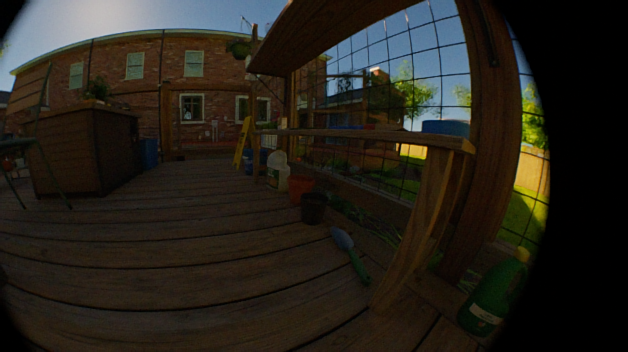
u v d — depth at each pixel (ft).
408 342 0.510
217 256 1.509
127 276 1.061
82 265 0.988
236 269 1.354
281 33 1.961
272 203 2.859
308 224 2.137
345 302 0.957
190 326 0.778
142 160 5.067
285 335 0.761
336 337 0.703
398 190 7.396
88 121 2.159
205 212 2.442
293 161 4.133
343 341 0.666
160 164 6.387
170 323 0.767
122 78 18.855
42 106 12.631
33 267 0.632
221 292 1.092
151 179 4.113
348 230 1.951
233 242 1.755
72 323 0.460
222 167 5.889
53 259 0.873
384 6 1.008
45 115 1.636
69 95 15.767
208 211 2.481
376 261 1.332
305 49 2.386
